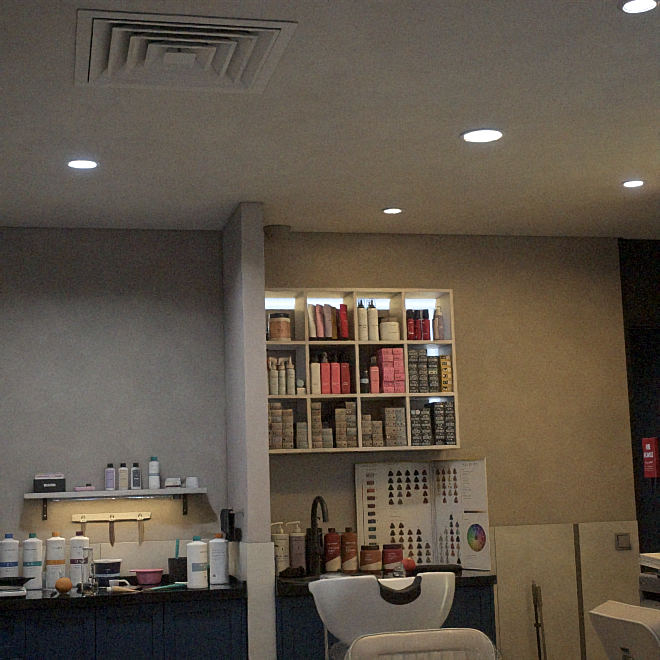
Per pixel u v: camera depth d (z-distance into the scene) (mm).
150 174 4709
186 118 4008
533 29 3310
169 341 5651
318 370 5536
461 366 5970
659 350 8565
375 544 5693
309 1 3068
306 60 3495
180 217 5477
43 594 4946
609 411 6121
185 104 3861
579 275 6189
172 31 3213
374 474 5744
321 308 5629
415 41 3372
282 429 5460
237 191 5027
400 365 5632
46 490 5324
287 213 5466
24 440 5435
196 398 5643
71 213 5328
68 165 4518
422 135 4296
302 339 5595
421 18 3205
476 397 5965
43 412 5472
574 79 3740
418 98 3877
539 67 3620
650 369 8695
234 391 5391
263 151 4436
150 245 5694
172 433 5594
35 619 4770
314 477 5710
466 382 5964
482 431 5948
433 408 5654
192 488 5461
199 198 5127
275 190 5031
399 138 4324
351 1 3076
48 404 5482
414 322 5714
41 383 5488
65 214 5344
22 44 3298
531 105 3989
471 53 3481
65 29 3201
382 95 3835
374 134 4264
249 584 4974
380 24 3238
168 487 5469
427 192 5152
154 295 5665
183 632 4902
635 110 4081
